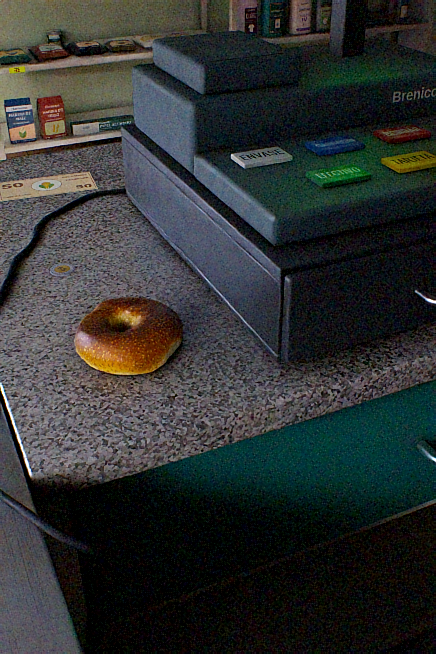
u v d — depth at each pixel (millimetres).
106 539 607
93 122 3579
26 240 836
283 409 592
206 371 622
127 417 572
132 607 665
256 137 735
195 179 730
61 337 667
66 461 531
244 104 712
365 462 702
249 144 735
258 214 608
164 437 554
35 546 466
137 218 883
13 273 765
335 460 682
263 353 643
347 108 762
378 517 759
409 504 771
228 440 583
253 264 616
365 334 629
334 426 657
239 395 594
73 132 3565
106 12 3717
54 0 3588
